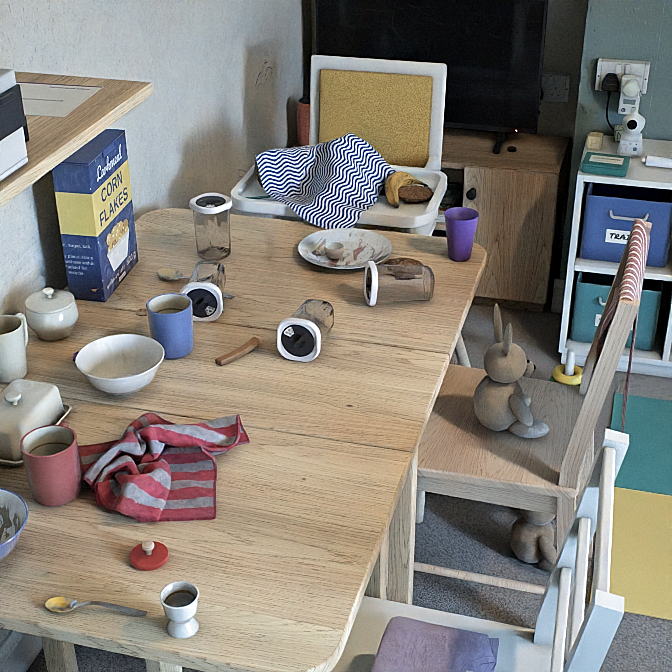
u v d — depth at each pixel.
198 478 1.697
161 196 2.738
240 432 1.801
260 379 1.947
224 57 3.024
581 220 3.307
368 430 1.810
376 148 2.939
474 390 2.446
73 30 2.216
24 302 2.170
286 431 1.812
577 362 3.385
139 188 2.610
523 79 3.479
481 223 3.542
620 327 1.949
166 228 2.503
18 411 1.755
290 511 1.634
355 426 1.820
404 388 1.919
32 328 2.044
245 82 3.208
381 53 3.562
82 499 1.662
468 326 3.606
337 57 2.896
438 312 2.153
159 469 1.652
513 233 3.529
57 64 2.173
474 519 2.767
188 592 1.430
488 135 3.701
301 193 2.636
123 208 2.243
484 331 3.577
